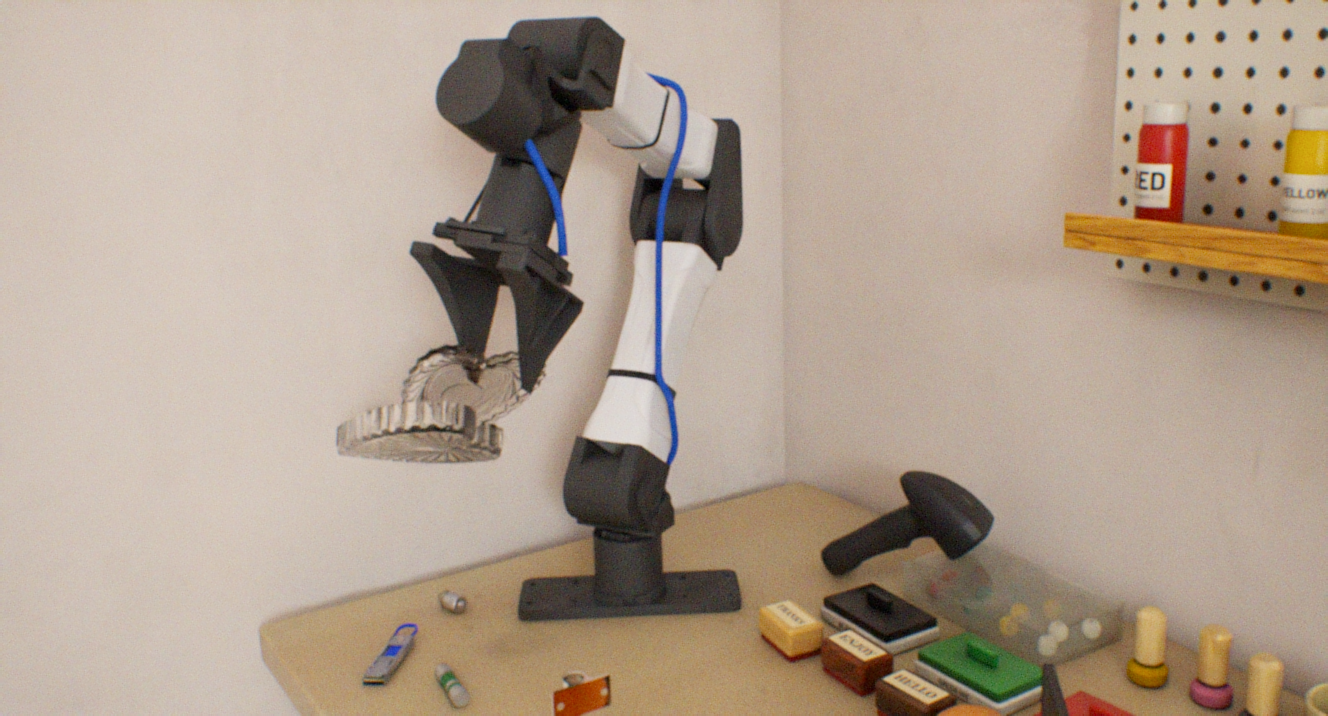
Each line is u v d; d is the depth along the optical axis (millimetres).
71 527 1040
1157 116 858
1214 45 881
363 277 1140
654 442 1069
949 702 883
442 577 1184
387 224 1144
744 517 1312
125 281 1028
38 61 963
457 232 882
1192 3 890
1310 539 919
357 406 1161
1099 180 1027
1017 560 1174
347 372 1149
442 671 978
